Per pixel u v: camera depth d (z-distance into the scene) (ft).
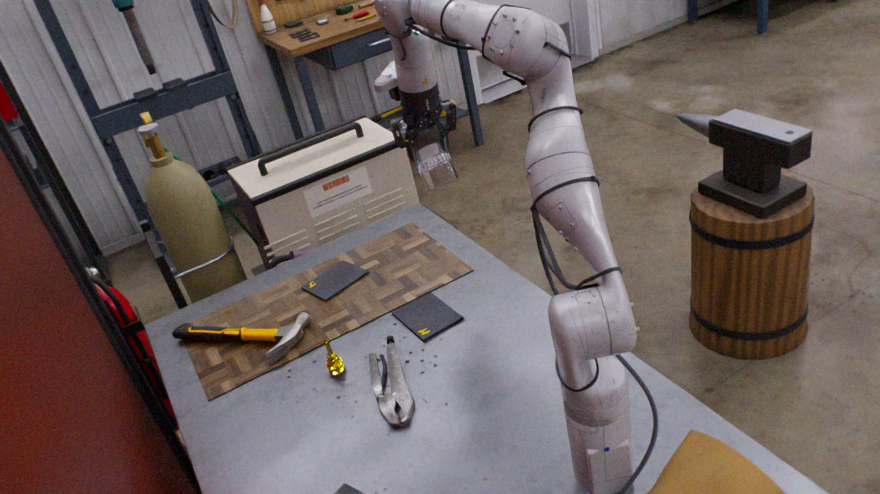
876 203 9.985
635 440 3.723
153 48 12.455
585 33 17.060
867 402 7.163
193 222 6.553
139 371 5.810
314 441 4.176
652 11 17.648
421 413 4.198
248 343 5.116
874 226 9.554
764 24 16.254
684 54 16.285
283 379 4.713
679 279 9.425
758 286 7.476
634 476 3.371
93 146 12.595
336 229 7.076
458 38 3.662
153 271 12.500
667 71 15.620
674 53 16.463
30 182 4.897
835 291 8.633
